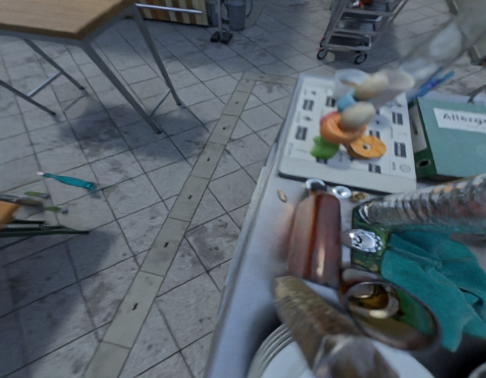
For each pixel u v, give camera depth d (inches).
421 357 8.54
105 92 63.93
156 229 42.66
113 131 55.94
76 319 34.76
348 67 72.55
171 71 69.86
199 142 54.46
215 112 60.24
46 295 36.55
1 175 48.53
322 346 4.52
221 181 48.65
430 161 12.25
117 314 35.18
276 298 8.48
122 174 49.17
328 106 15.05
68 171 49.41
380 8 58.76
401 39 82.83
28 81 66.07
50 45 76.96
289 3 98.10
